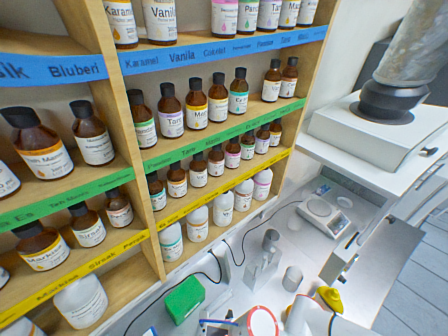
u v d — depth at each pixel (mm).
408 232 1295
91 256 488
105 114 422
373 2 971
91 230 473
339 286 1040
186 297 887
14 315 433
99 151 405
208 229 847
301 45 673
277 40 505
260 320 557
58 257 461
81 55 293
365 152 830
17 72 270
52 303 646
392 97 814
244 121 595
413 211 2002
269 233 1156
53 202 361
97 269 685
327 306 863
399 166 773
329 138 910
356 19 954
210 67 585
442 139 974
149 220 524
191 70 553
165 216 574
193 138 519
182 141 507
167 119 477
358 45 1082
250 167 744
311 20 599
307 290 1016
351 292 1026
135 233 534
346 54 1052
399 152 755
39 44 327
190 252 774
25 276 463
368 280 1073
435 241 2373
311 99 1052
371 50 1182
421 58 753
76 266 473
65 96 417
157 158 448
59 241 454
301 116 760
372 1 962
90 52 331
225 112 567
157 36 378
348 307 981
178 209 593
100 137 395
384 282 1075
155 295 968
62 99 416
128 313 903
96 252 495
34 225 413
